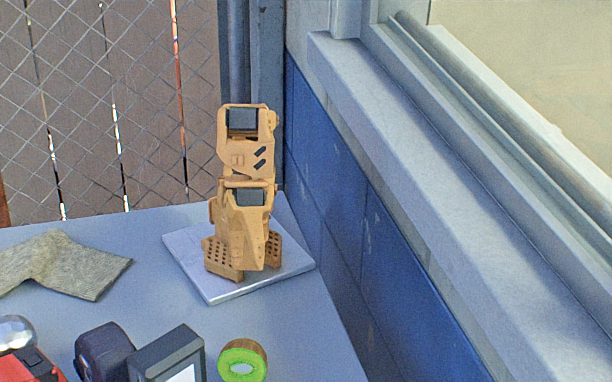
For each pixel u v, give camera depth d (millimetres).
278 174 1580
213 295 965
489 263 710
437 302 883
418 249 923
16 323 869
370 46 1108
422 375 962
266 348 907
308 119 1350
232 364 842
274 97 1482
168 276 1012
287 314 956
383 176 916
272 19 1395
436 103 912
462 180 827
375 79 1030
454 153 874
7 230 1088
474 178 831
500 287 683
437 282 877
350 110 1007
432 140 897
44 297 974
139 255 1047
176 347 754
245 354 834
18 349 853
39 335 918
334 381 866
